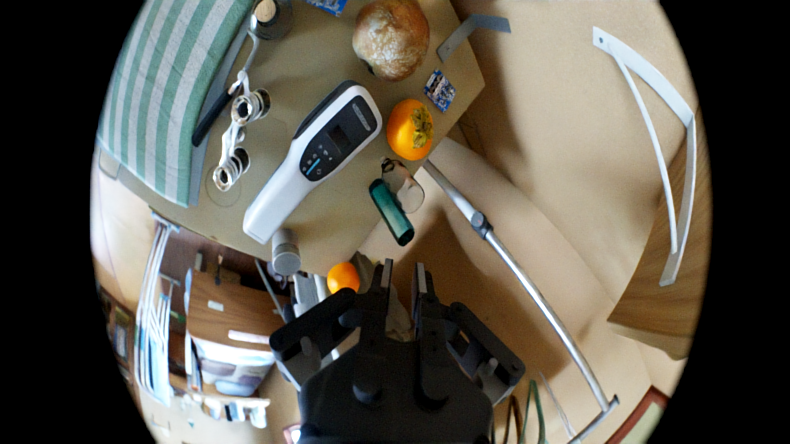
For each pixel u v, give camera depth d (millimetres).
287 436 1111
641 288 60
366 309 102
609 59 86
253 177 223
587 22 83
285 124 214
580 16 86
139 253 419
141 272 451
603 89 121
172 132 108
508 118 411
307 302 531
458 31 243
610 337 312
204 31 81
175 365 708
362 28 164
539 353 478
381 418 52
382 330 84
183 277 810
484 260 717
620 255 238
